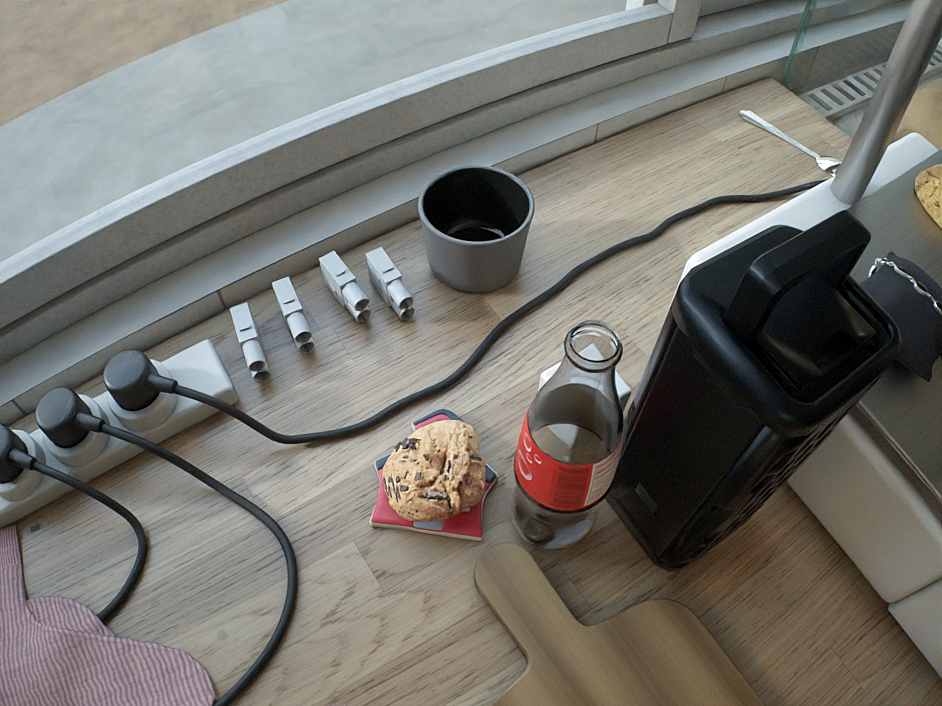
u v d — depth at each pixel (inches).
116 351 20.83
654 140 27.21
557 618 16.41
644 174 26.02
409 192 24.11
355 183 23.99
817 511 17.48
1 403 19.16
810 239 10.45
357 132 22.59
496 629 16.81
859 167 18.08
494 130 25.98
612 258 23.58
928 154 21.09
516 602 16.63
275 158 21.42
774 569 17.58
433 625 16.85
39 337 20.23
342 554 17.84
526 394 20.60
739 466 12.21
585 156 26.50
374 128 22.88
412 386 20.70
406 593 17.30
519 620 16.38
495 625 16.87
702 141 27.31
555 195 25.24
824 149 27.53
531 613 16.48
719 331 11.25
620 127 27.54
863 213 18.21
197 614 16.74
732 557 17.81
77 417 17.19
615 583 17.47
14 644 15.38
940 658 14.73
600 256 23.29
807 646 16.32
